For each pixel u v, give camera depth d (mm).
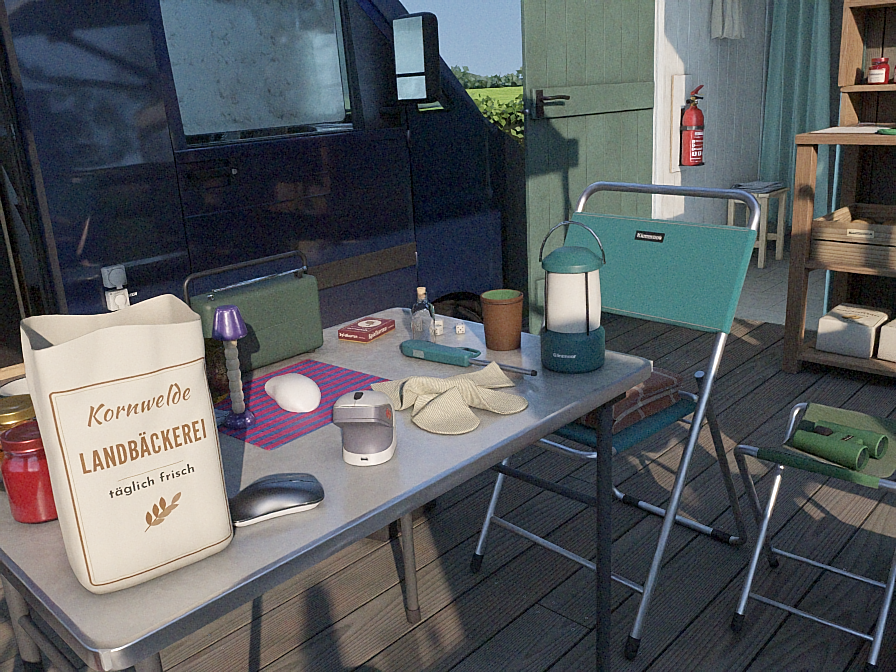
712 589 1827
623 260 1829
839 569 1740
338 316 3203
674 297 1718
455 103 3493
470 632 1732
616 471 2403
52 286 2466
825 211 4922
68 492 701
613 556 1977
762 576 1861
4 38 2254
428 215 3471
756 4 4746
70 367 675
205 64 2714
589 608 1788
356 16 3089
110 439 702
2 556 810
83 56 2358
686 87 4270
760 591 1808
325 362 1343
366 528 850
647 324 3795
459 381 1112
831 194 5737
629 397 1592
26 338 705
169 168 2585
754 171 5096
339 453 1002
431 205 3473
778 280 4442
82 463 694
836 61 5494
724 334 1627
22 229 3961
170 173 2590
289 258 2986
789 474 2322
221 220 2755
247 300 1274
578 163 3533
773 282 4406
